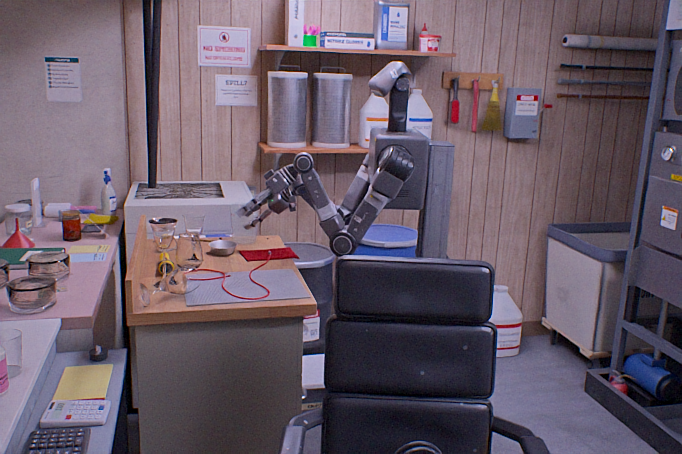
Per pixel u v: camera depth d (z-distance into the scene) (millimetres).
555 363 3680
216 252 2411
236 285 2088
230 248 2408
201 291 2022
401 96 2299
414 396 1769
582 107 3761
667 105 2951
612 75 3759
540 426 3023
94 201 3232
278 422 2071
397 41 3210
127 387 3027
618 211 3990
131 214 2723
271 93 3133
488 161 3699
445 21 3445
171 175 3292
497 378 3476
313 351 3286
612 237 3925
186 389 1970
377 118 3235
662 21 2902
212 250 2422
